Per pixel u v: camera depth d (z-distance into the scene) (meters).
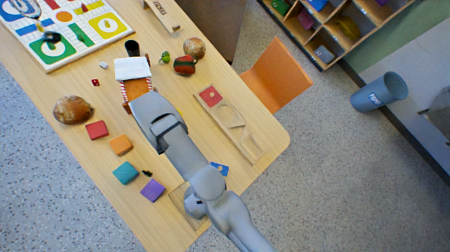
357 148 1.924
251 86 1.276
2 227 1.038
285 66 1.111
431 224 1.895
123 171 0.612
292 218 1.512
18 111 1.217
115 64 0.640
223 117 0.813
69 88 0.684
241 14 1.412
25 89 0.644
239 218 0.385
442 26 1.503
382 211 1.776
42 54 0.681
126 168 0.617
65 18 0.744
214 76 0.870
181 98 0.792
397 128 2.166
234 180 0.751
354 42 1.815
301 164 1.684
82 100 0.646
